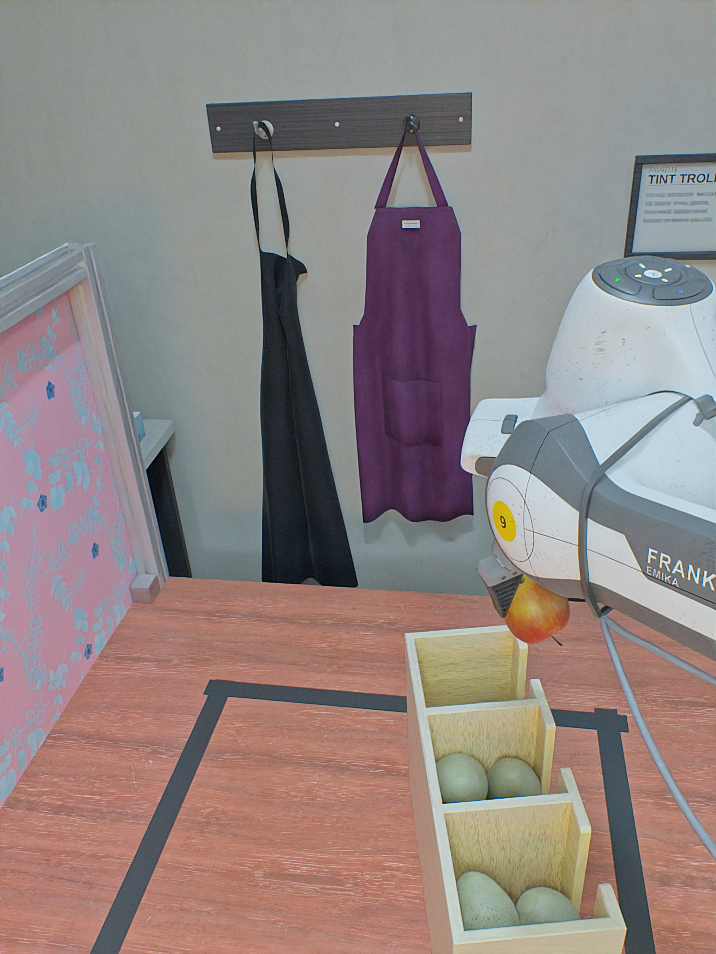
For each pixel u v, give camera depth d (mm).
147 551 1401
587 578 393
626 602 378
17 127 1640
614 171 1529
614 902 628
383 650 1277
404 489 1891
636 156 1501
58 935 902
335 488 1898
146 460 1776
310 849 979
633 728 1116
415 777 915
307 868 958
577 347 482
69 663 1212
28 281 1003
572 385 497
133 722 1172
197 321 1809
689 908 892
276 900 925
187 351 1852
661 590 353
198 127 1591
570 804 711
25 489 1081
